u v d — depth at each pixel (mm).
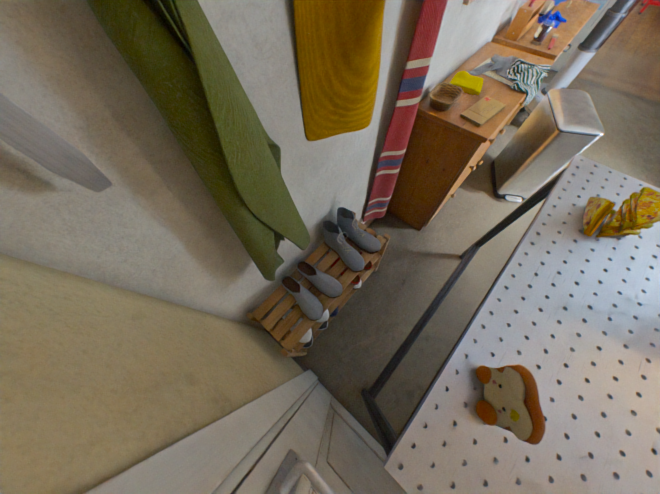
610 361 530
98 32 259
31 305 277
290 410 630
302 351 1262
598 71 2635
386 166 1119
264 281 964
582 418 483
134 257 455
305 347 1274
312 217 950
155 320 471
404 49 735
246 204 432
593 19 2258
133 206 397
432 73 1005
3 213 286
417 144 1206
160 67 248
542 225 699
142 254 464
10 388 195
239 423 382
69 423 207
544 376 520
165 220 458
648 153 2035
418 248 1673
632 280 614
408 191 1507
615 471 445
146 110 333
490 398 479
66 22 240
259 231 519
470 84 1087
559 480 441
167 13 227
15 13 216
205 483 247
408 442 474
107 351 309
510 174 1695
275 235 625
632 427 474
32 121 229
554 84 1950
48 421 197
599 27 1614
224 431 338
